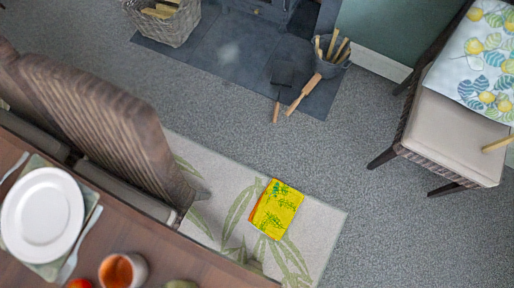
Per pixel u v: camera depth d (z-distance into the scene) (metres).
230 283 0.593
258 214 1.365
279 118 1.530
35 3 1.793
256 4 1.493
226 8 1.703
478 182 0.990
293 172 1.444
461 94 0.931
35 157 0.665
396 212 1.386
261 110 1.542
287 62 1.592
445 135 0.984
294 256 1.321
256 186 1.418
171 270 0.599
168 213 0.900
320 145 1.487
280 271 1.300
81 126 0.737
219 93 1.571
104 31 1.706
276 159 1.464
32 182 0.630
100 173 0.934
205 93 1.570
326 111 1.539
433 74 0.964
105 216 0.630
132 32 1.700
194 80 1.595
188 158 1.457
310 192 1.415
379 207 1.394
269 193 1.395
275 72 1.588
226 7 1.695
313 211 1.384
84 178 0.677
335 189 1.420
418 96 1.057
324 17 1.430
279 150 1.478
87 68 1.623
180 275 0.596
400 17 1.220
